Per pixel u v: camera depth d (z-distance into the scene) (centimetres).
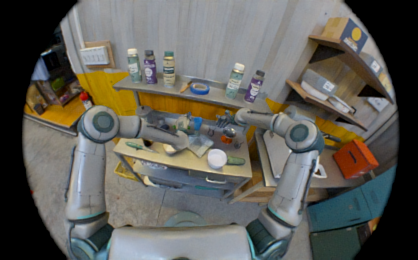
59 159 110.4
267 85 74.0
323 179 76.8
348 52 27.2
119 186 119.1
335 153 97.9
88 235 12.3
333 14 30.7
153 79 57.7
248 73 66.7
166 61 50.4
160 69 70.9
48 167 95.3
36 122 130.3
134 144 70.5
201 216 118.5
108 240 14.9
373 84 37.1
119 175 122.7
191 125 96.0
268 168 76.4
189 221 105.0
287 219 18.8
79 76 66.6
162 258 12.7
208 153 80.1
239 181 80.6
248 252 15.3
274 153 76.1
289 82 61.0
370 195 57.0
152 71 54.2
